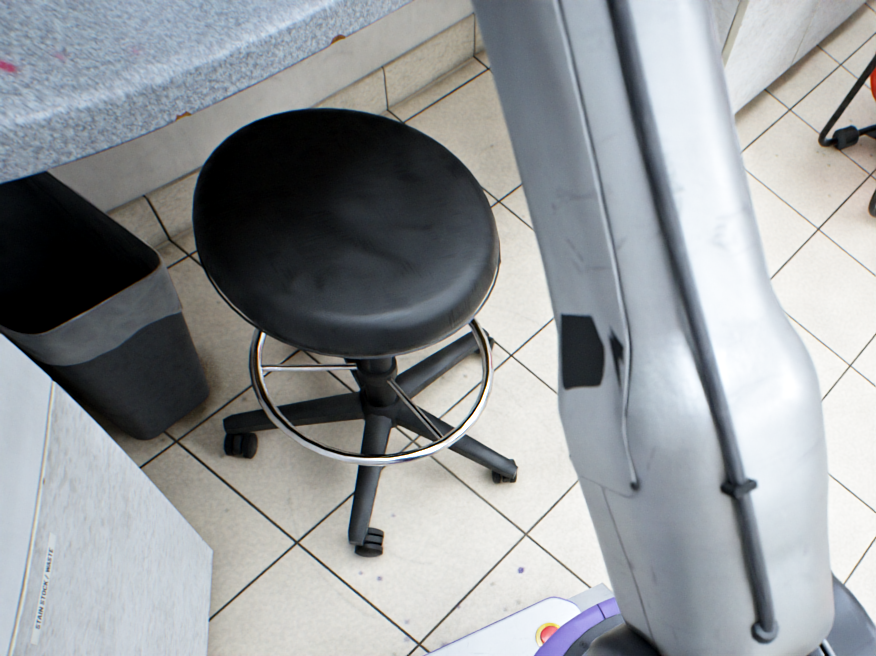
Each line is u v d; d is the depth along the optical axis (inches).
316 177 38.96
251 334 60.78
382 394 54.31
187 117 56.75
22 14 24.91
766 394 11.92
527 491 62.33
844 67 91.25
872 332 78.01
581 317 12.32
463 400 63.61
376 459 49.41
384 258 38.37
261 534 55.82
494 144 73.58
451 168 41.50
